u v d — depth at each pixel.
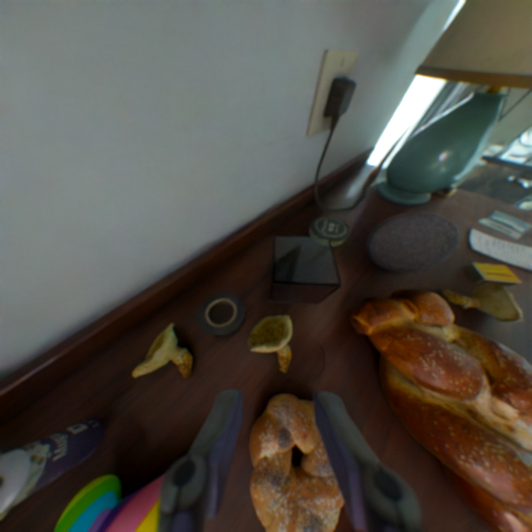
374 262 0.256
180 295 0.232
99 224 0.128
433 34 0.334
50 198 0.101
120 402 0.162
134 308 0.180
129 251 0.160
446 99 0.845
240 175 0.201
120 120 0.101
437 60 0.219
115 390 0.168
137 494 0.117
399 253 0.235
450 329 0.169
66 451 0.120
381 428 0.155
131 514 0.108
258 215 0.292
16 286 0.116
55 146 0.090
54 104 0.082
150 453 0.142
